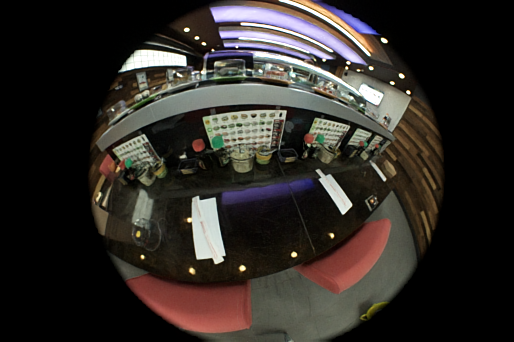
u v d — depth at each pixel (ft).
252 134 1.399
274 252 0.875
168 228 0.802
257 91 0.917
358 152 2.058
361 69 6.540
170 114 0.768
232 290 0.603
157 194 1.012
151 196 0.964
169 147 1.125
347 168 1.853
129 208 0.705
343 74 11.079
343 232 1.027
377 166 2.231
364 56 3.055
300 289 1.849
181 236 0.799
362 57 3.232
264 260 0.814
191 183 1.236
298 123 1.453
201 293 0.495
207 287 0.631
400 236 2.444
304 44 5.730
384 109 7.209
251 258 0.814
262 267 0.765
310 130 1.570
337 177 1.639
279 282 2.021
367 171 1.936
